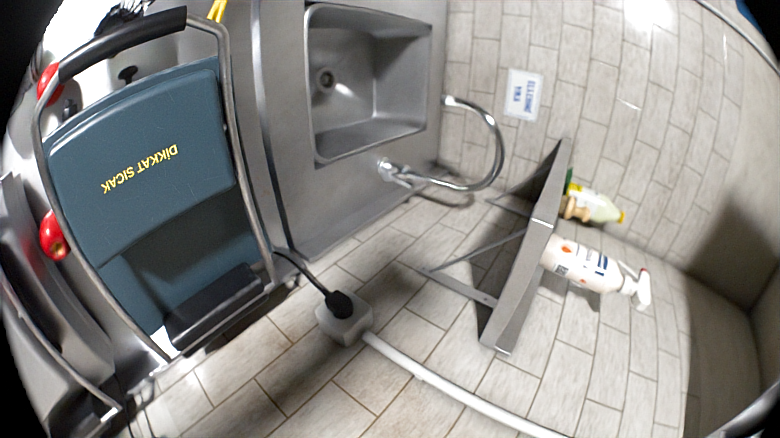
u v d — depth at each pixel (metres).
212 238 0.312
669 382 0.270
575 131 0.657
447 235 0.688
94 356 0.135
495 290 0.531
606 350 0.380
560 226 0.745
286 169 0.492
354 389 0.351
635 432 0.219
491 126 0.499
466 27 0.680
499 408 0.308
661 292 0.484
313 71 0.660
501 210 0.808
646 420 0.228
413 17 0.574
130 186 0.136
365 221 0.699
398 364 0.385
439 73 0.797
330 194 0.628
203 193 0.210
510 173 0.874
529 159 0.804
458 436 0.290
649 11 0.275
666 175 0.500
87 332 0.142
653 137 0.486
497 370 0.379
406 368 0.374
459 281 0.543
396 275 0.564
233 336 0.400
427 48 0.697
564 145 0.574
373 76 0.865
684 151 0.421
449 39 0.739
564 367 0.368
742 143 0.216
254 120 0.387
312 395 0.335
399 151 0.798
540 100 0.679
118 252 0.138
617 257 0.619
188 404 0.263
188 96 0.156
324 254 0.605
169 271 0.260
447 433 0.295
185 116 0.163
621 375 0.326
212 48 0.255
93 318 0.184
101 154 0.099
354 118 0.888
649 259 0.607
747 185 0.242
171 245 0.255
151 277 0.234
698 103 0.313
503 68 0.695
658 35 0.304
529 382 0.354
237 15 0.254
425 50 0.705
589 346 0.395
